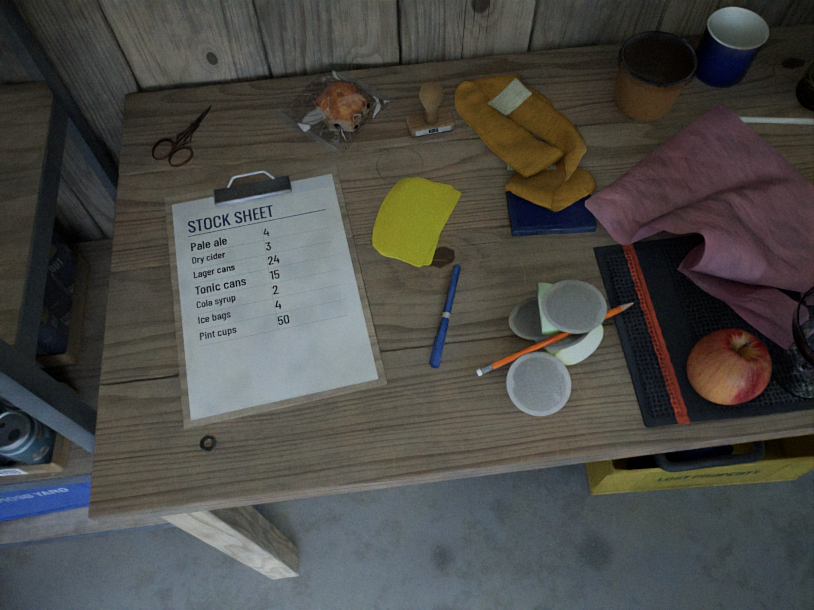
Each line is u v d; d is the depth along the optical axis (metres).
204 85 0.995
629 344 0.773
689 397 0.742
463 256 0.834
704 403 0.739
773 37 0.995
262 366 0.768
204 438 0.734
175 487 0.712
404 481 0.724
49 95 0.917
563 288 0.752
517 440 0.728
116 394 0.761
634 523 1.517
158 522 1.440
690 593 1.449
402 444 0.728
